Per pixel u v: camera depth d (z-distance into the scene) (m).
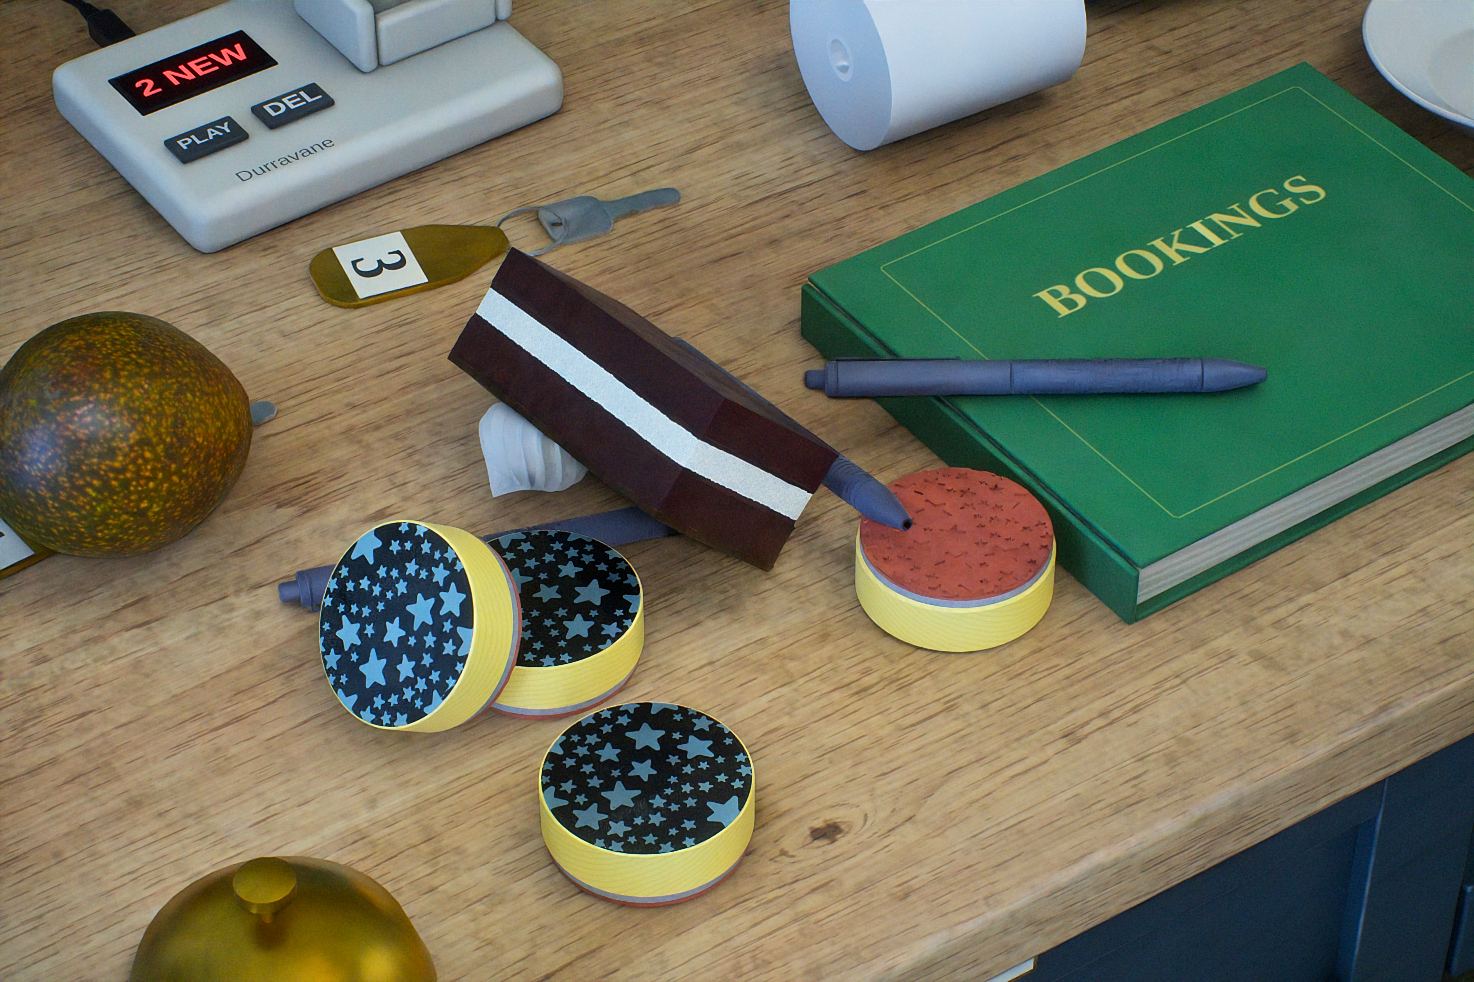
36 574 1.074
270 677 1.041
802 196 1.219
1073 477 1.071
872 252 1.155
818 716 1.028
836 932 0.966
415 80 1.233
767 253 1.194
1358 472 1.091
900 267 1.149
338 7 1.228
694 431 1.012
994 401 1.098
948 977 0.976
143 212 1.212
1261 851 1.079
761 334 1.162
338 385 1.142
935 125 1.228
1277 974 1.145
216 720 1.027
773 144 1.241
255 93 1.227
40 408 1.022
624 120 1.252
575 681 1.018
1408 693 1.035
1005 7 1.210
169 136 1.208
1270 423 1.090
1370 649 1.049
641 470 1.021
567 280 1.083
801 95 1.264
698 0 1.310
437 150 1.225
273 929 0.893
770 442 1.025
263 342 1.159
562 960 0.958
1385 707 1.031
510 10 1.258
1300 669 1.043
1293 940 1.138
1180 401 1.098
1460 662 1.045
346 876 0.918
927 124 1.221
